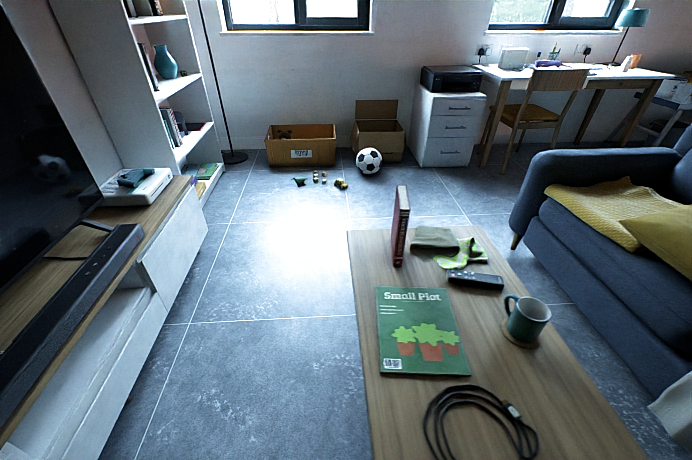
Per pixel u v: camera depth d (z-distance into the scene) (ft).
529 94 7.501
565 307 4.918
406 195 3.278
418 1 8.147
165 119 6.230
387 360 2.566
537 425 2.196
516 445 2.071
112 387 3.166
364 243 3.844
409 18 8.356
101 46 4.744
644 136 10.816
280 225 6.699
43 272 3.326
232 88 9.086
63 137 3.519
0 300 3.014
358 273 3.419
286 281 5.359
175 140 6.491
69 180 3.579
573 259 4.399
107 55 4.818
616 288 3.713
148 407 3.692
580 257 4.252
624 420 3.590
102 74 4.965
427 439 2.108
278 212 7.112
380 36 8.558
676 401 3.084
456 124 8.268
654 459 3.284
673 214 3.557
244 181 8.333
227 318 4.731
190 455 3.303
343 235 6.419
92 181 3.931
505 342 2.731
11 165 2.923
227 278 5.414
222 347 4.334
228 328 4.586
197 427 3.520
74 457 2.674
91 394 2.959
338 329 4.577
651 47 9.181
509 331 2.761
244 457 3.289
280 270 5.578
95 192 3.976
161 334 4.501
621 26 8.275
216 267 5.637
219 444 3.385
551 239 4.803
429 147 8.603
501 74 7.770
